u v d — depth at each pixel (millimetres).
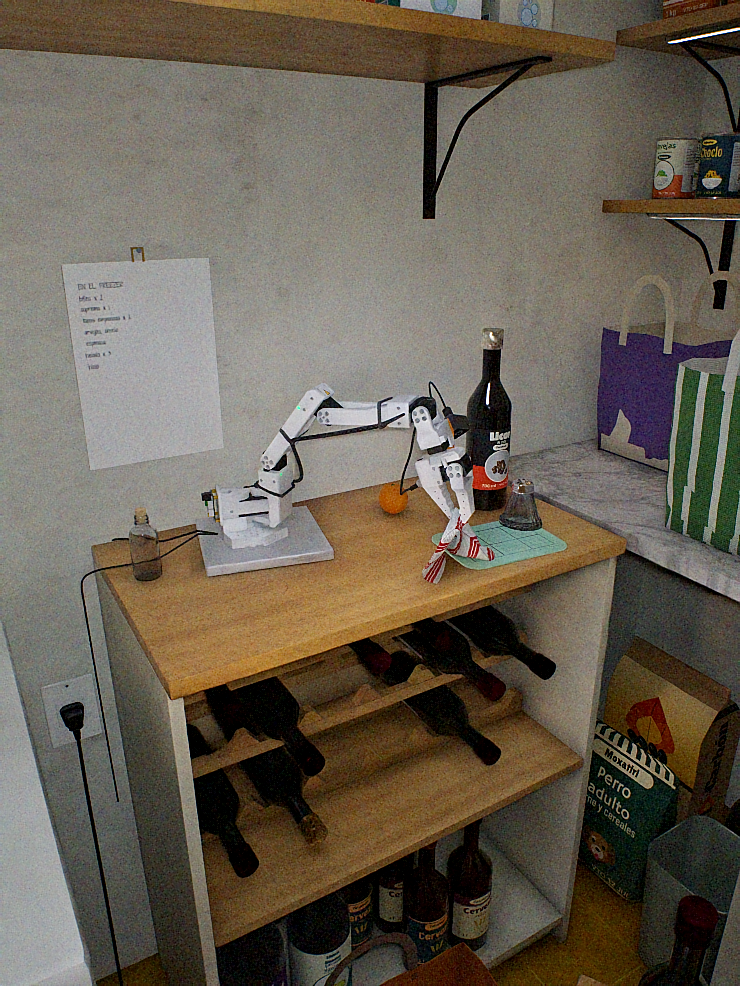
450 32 864
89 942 1358
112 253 1026
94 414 1077
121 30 814
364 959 1358
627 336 1436
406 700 1375
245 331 1161
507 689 1463
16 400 1019
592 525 1195
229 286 1127
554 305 1476
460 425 1037
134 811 1308
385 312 1281
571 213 1428
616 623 1913
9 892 604
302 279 1184
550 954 1444
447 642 1086
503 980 1395
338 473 1331
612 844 1529
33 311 997
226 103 1043
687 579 1791
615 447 1530
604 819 1540
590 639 1233
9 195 941
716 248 1563
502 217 1348
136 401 1103
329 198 1166
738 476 1046
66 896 605
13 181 938
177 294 1087
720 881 1426
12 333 991
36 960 547
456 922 1347
